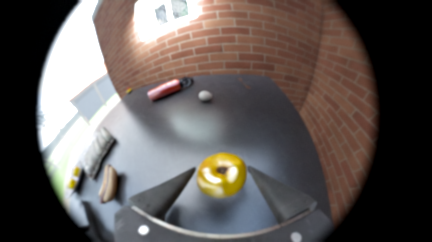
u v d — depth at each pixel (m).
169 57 0.671
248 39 0.481
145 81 0.874
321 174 0.069
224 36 0.504
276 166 0.155
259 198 0.112
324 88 0.319
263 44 0.473
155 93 0.449
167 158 0.219
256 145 0.213
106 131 0.288
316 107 0.466
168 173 0.185
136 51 0.599
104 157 0.200
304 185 0.083
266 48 0.488
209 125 0.292
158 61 0.700
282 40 0.383
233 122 0.286
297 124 0.221
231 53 0.596
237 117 0.299
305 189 0.073
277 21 0.280
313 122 0.515
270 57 0.530
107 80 5.199
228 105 0.354
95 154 0.158
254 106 0.328
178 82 0.487
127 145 0.259
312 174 0.088
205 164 0.141
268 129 0.240
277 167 0.152
